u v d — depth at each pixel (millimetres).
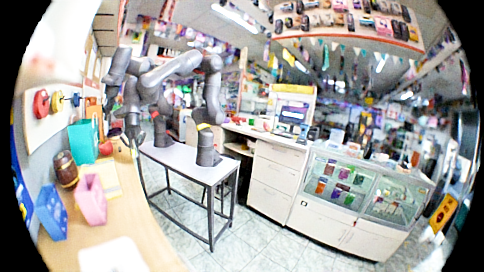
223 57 4444
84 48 352
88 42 381
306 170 1048
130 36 1765
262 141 1279
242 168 1969
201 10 1746
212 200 758
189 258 791
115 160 457
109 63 1583
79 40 76
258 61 4696
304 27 1143
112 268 77
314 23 1076
